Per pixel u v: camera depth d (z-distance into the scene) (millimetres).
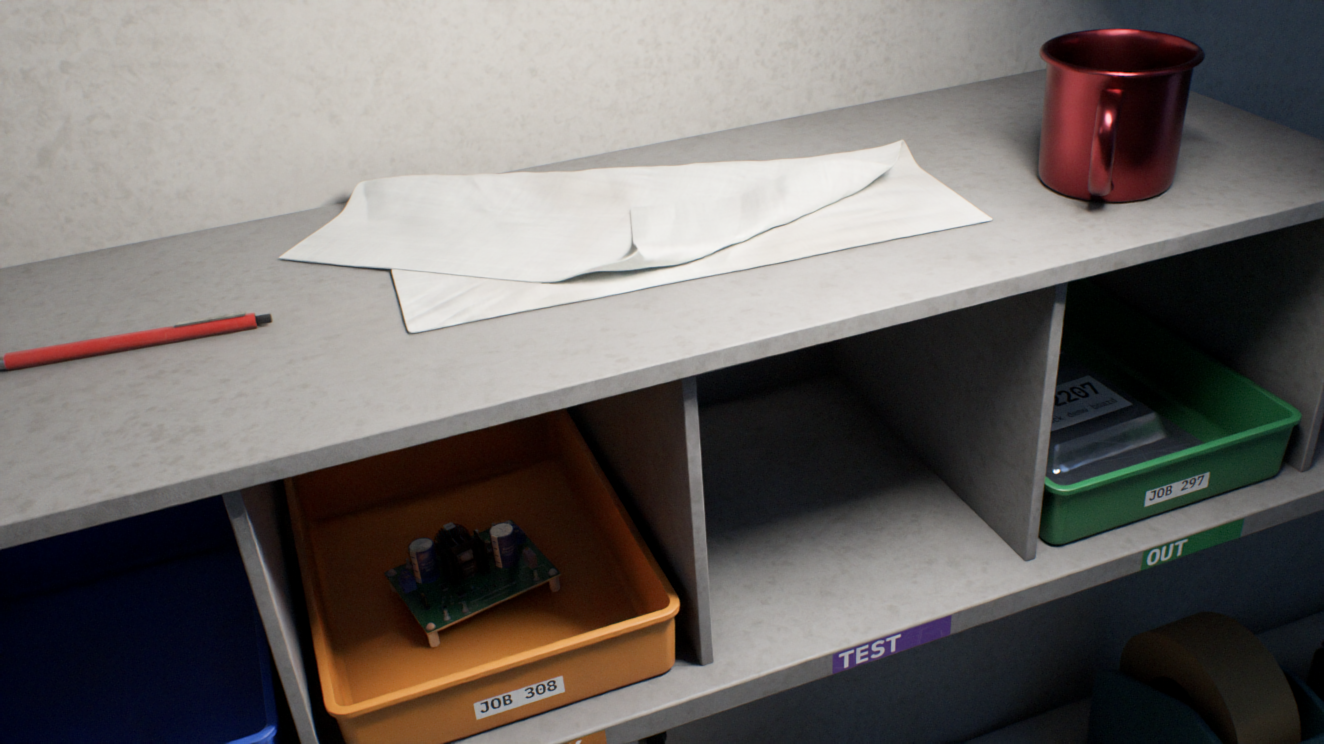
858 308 614
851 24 877
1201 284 870
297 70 753
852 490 838
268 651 664
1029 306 690
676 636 724
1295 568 1414
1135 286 938
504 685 653
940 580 752
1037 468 725
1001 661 1294
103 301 676
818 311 614
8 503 511
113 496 511
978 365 759
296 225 754
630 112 847
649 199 746
